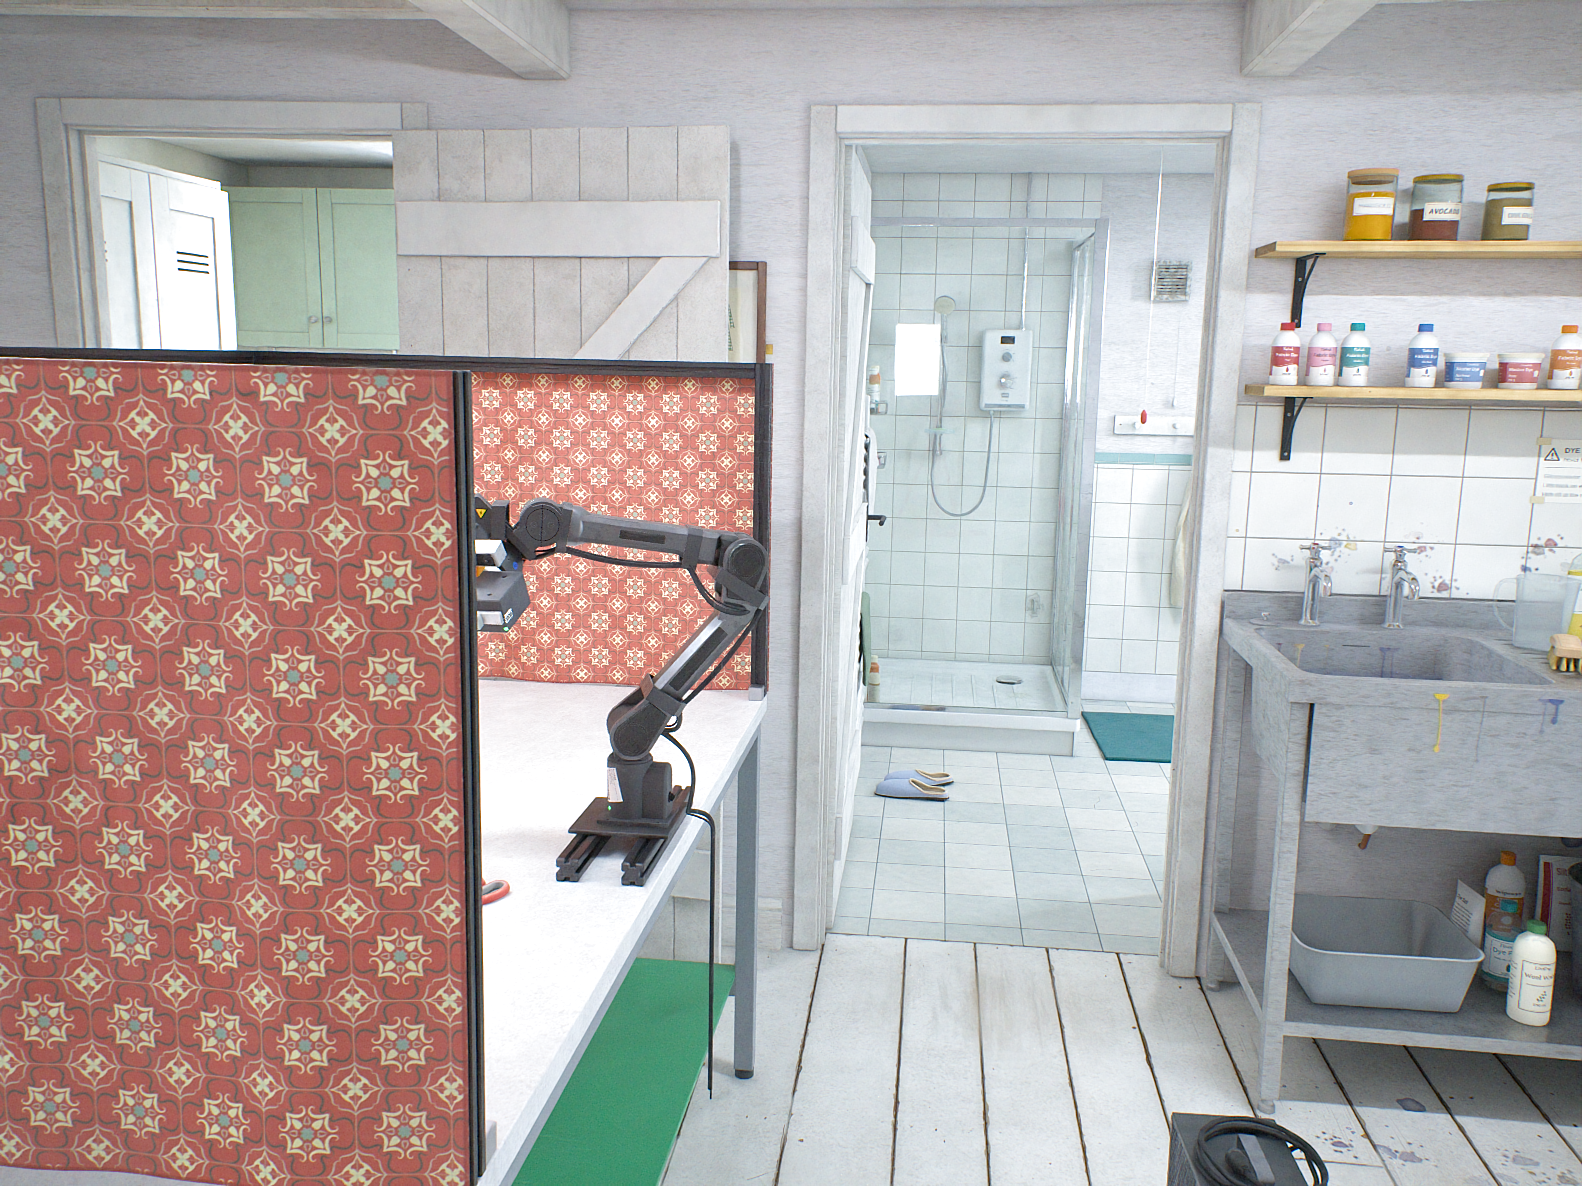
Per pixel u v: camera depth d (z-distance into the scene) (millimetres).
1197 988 3229
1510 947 2799
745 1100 2704
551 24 2937
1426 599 3058
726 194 2937
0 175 3283
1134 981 3256
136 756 1047
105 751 1050
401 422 977
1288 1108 2727
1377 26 2898
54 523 1022
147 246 4005
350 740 1018
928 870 3916
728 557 1789
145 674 1035
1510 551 3039
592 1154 2124
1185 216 5556
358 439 978
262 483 992
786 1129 2614
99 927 1078
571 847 1757
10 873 1074
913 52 3007
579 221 3010
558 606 2719
